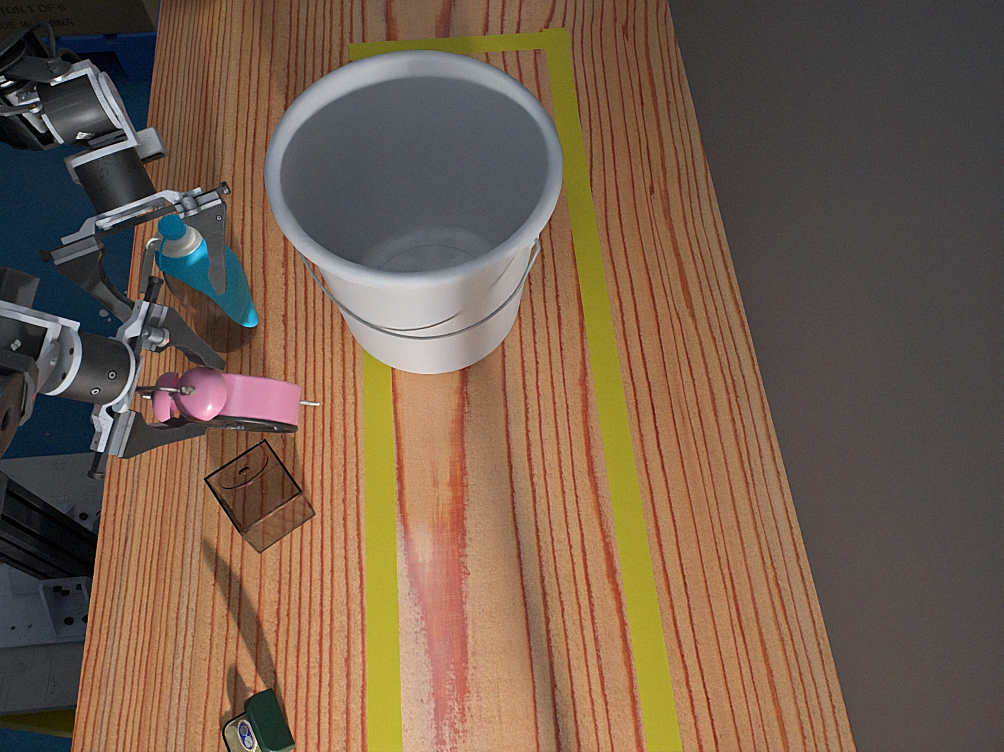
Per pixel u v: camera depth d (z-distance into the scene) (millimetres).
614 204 1179
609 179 1198
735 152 1093
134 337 744
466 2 1351
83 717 885
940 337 663
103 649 915
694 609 936
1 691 1162
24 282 706
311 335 1085
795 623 931
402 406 1042
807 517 952
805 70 868
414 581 948
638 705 893
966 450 641
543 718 887
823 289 864
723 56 1111
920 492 710
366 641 919
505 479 1001
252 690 897
